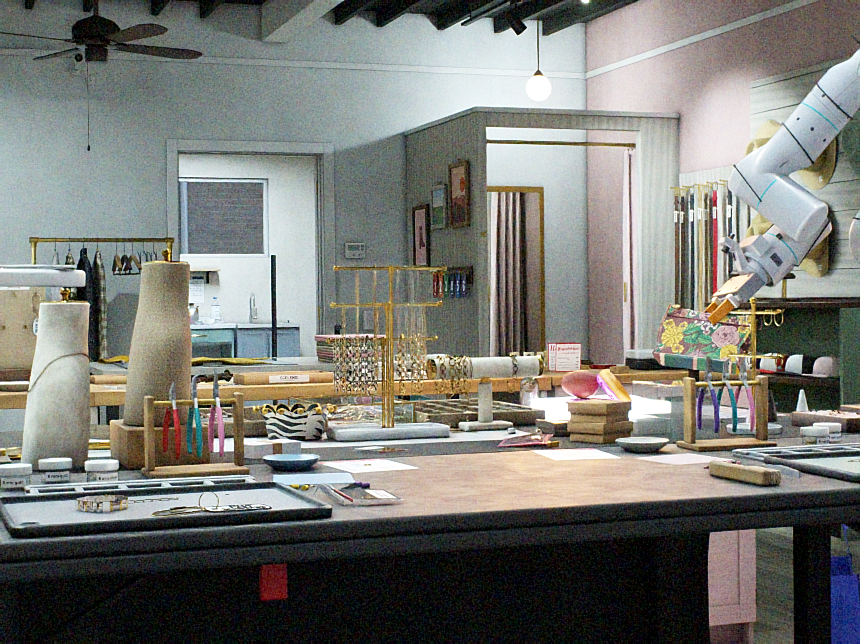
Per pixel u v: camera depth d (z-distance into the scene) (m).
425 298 9.250
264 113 9.263
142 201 9.019
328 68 9.397
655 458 2.241
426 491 1.900
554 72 9.909
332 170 9.403
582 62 9.984
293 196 14.780
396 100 9.550
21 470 1.961
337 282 9.435
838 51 7.244
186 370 2.236
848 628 4.357
